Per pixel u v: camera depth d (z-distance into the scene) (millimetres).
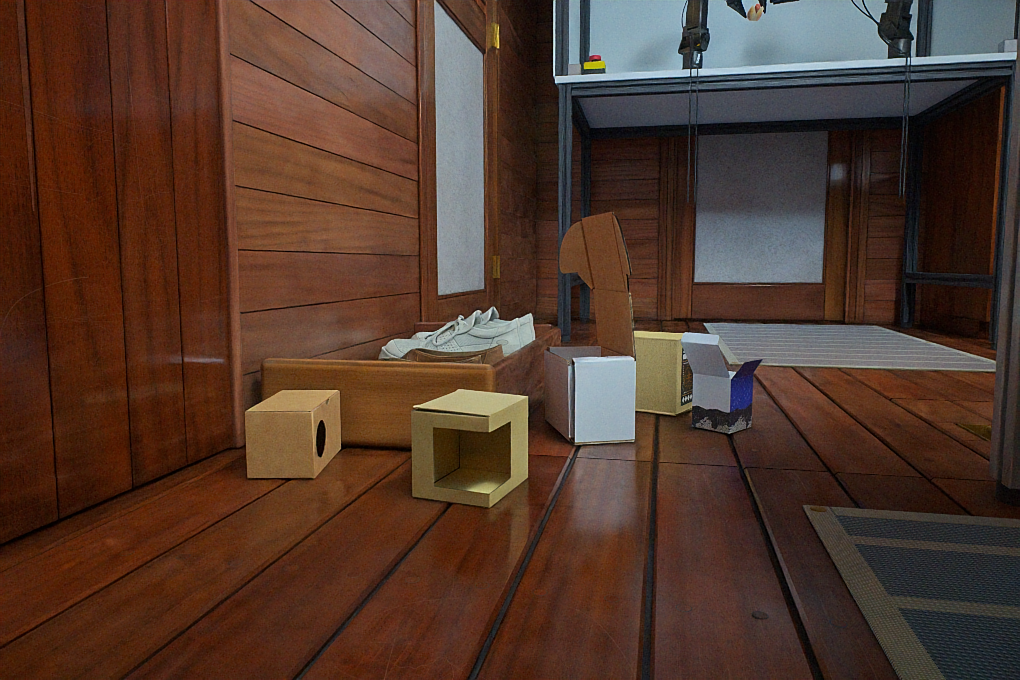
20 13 643
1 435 633
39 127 665
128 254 779
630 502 757
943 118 2720
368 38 1386
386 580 577
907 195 2795
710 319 3221
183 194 866
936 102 2514
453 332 1338
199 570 591
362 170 1371
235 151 965
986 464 897
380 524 695
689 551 628
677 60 2935
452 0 1927
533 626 498
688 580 571
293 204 1118
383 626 499
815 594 546
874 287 2960
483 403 788
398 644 475
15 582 569
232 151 948
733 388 1052
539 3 3138
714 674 440
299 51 1128
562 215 2279
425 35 1681
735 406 1059
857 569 581
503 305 2600
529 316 1459
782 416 1179
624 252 925
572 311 3239
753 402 1298
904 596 535
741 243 3090
